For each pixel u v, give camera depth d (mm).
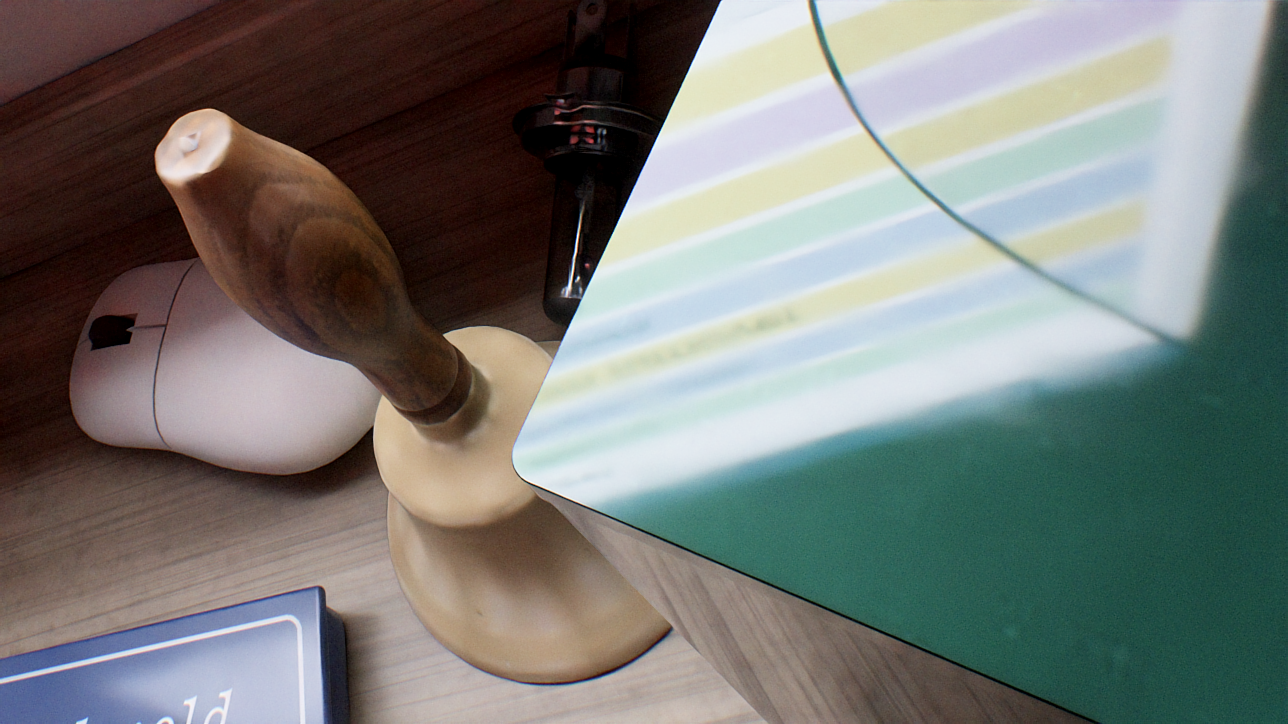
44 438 358
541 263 309
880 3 111
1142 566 78
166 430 300
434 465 226
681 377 100
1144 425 82
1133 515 79
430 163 347
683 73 322
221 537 308
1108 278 88
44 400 367
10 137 352
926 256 96
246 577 298
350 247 169
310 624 263
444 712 256
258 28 327
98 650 285
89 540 328
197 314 303
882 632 83
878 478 88
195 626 276
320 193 165
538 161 328
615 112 280
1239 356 82
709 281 104
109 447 344
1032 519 82
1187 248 87
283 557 296
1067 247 91
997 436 86
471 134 346
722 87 115
